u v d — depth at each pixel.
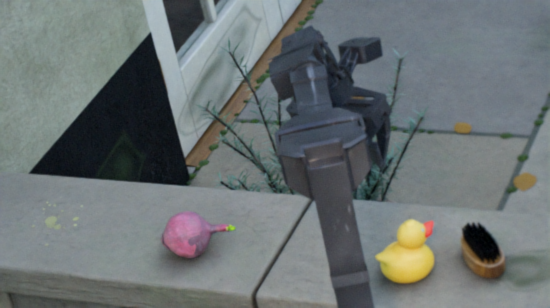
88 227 2.485
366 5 4.121
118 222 2.478
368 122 1.988
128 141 3.323
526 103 3.537
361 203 2.372
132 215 2.487
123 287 2.349
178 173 3.535
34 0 2.973
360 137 1.649
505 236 2.221
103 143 3.230
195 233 2.308
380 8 4.089
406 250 2.157
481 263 2.131
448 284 2.157
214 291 2.270
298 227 2.355
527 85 3.602
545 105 3.515
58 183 2.622
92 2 3.163
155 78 3.414
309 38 1.937
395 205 2.347
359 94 2.022
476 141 3.450
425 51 3.842
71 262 2.412
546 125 3.442
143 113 3.375
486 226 2.251
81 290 2.396
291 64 1.894
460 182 3.329
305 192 1.675
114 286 2.357
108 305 2.432
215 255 2.341
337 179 1.648
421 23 3.969
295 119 1.750
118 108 3.277
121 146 3.297
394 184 3.378
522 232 2.220
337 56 3.921
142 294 2.340
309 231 2.340
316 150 1.662
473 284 2.145
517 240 2.207
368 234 2.299
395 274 2.157
